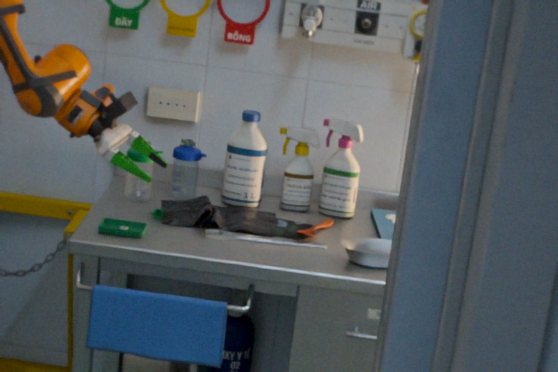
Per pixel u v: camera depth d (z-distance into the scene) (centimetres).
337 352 312.4
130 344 311.0
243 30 342.9
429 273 126.4
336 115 350.7
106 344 311.4
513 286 108.3
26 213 362.0
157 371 352.4
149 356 310.7
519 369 110.2
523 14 103.2
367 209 355.3
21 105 292.8
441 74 121.1
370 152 352.6
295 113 351.6
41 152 361.1
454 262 117.5
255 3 344.6
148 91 351.4
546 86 103.6
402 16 337.2
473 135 115.5
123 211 330.8
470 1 119.0
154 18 348.1
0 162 362.9
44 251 368.9
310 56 347.1
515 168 105.6
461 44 120.2
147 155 309.7
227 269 306.0
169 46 349.8
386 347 136.6
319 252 318.0
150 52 350.7
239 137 340.5
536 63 103.2
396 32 338.3
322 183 344.9
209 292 367.7
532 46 102.8
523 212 106.5
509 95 104.9
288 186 344.4
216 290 367.4
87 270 312.5
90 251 307.9
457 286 118.0
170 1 346.5
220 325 307.3
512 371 110.3
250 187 342.6
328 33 339.9
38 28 351.7
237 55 348.8
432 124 122.5
